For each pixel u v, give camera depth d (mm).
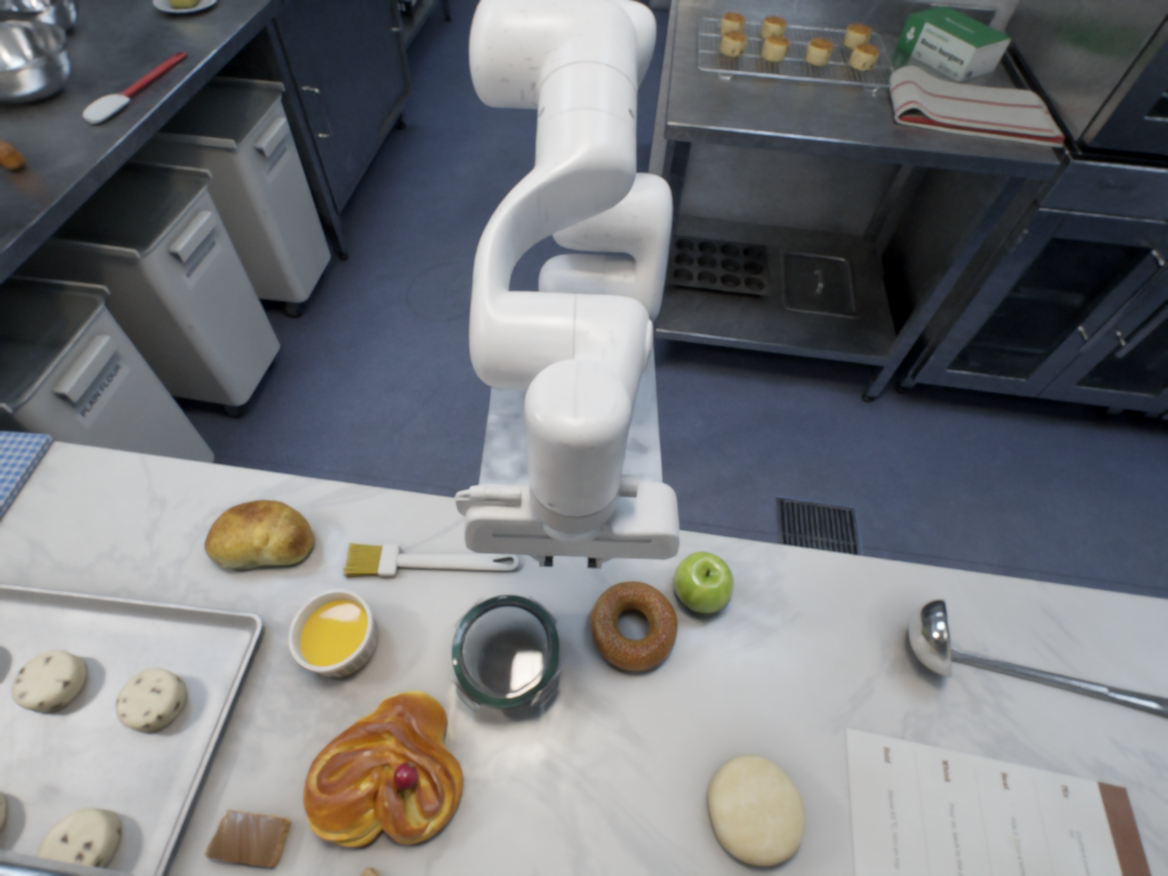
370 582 748
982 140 1399
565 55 478
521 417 1049
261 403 2025
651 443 1026
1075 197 1423
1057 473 1962
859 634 729
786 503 1878
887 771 645
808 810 623
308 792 582
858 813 622
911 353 1996
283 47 1896
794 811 589
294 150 1951
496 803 618
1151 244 1487
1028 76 1593
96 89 1408
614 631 691
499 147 2966
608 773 636
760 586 760
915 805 628
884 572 776
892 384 2160
